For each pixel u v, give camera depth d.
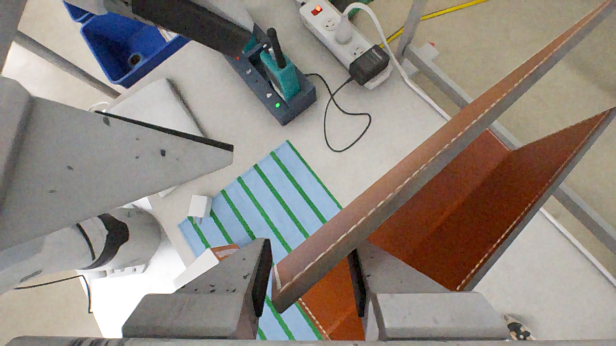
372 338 0.064
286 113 0.478
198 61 0.583
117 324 0.598
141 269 0.607
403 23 1.344
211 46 0.069
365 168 0.477
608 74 1.141
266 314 0.449
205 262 0.374
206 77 0.571
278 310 0.059
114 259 0.529
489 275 0.411
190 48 0.594
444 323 0.056
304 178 0.489
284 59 0.380
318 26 0.517
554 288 0.394
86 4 0.059
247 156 0.517
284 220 0.478
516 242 0.415
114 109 0.543
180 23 0.061
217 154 0.056
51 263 0.403
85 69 1.606
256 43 0.506
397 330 0.055
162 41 0.812
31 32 1.754
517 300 0.399
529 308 0.394
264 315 0.449
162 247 0.621
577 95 1.142
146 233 0.594
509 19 1.263
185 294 0.067
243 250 0.093
